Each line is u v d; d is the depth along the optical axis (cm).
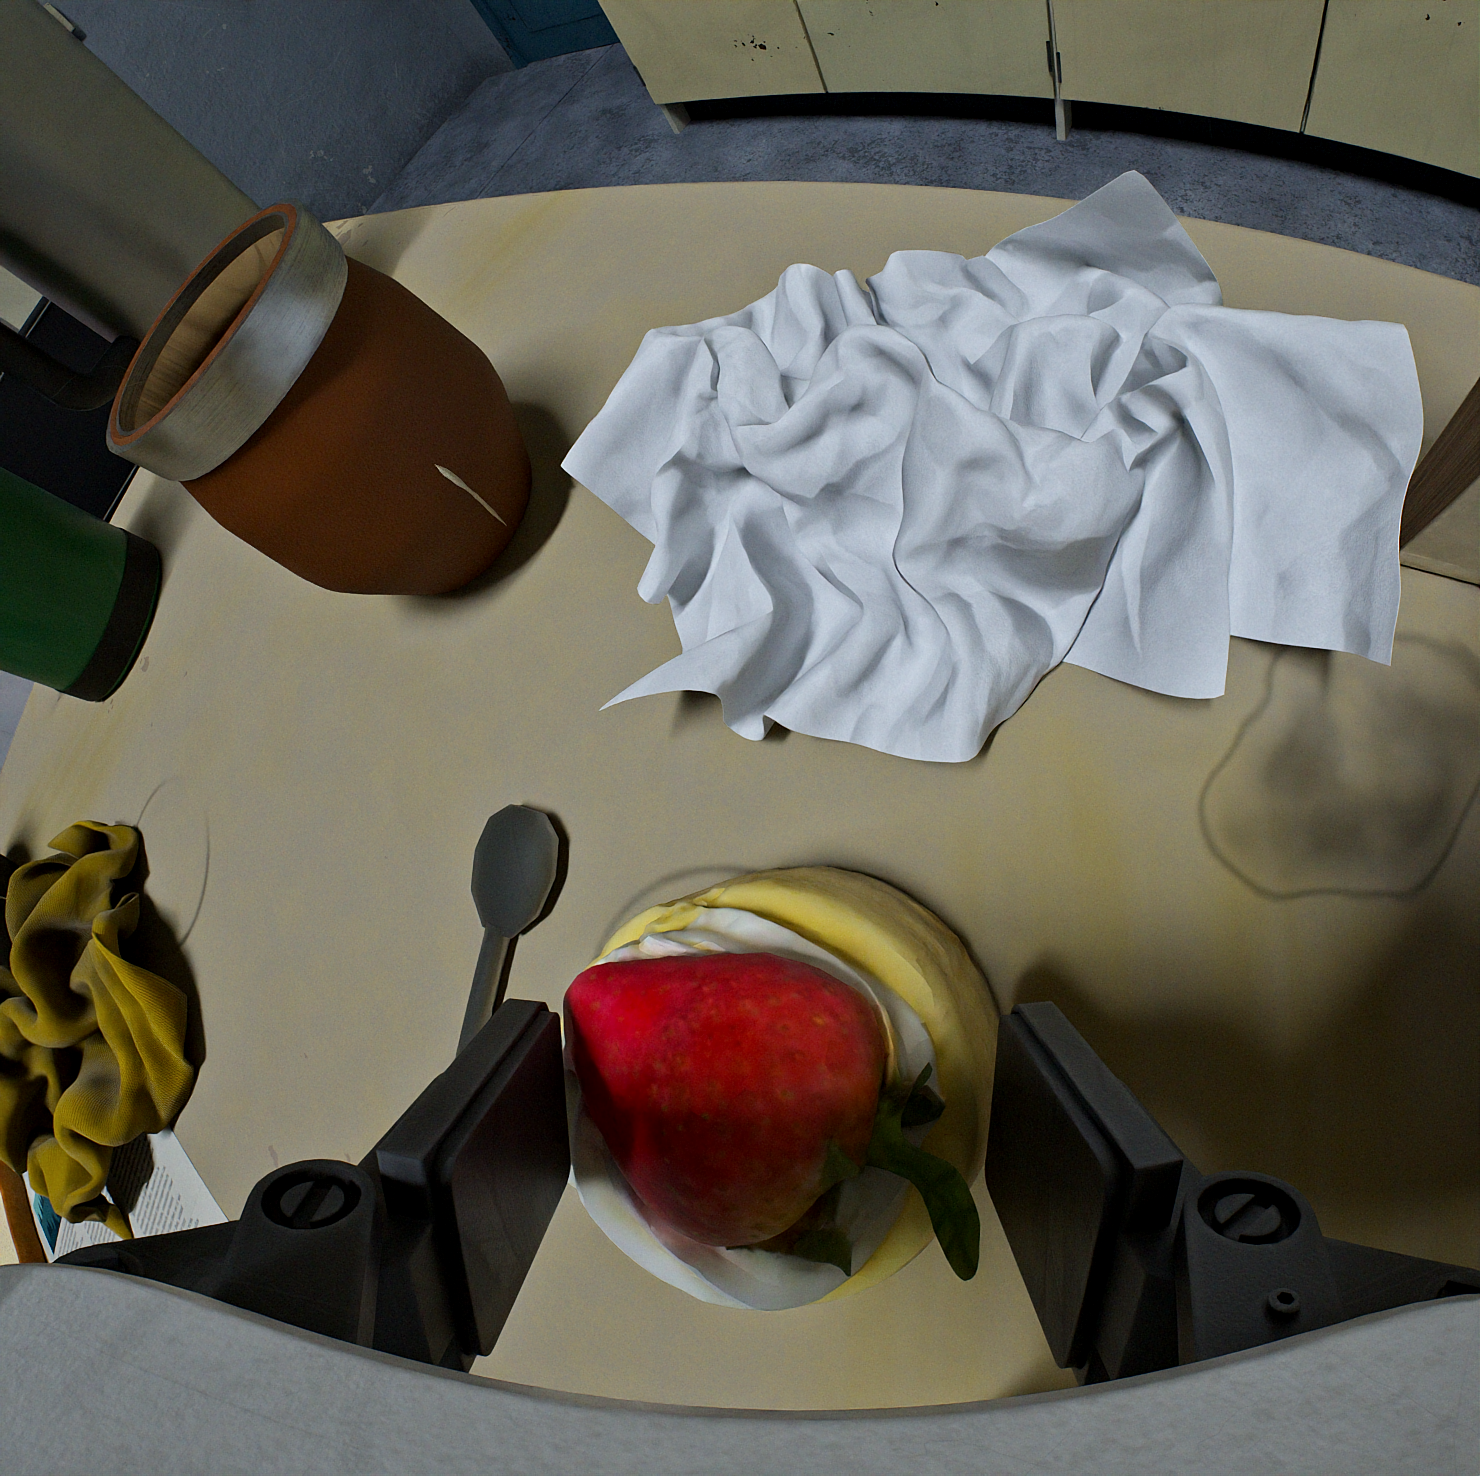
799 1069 7.3
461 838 17.8
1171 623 11.7
